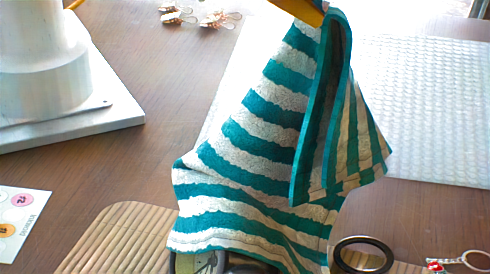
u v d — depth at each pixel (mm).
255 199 637
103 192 742
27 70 752
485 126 853
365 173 608
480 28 1024
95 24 988
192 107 857
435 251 700
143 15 1012
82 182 752
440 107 877
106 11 1015
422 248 702
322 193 588
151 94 873
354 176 601
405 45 981
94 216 716
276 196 633
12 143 773
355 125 565
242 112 575
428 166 789
